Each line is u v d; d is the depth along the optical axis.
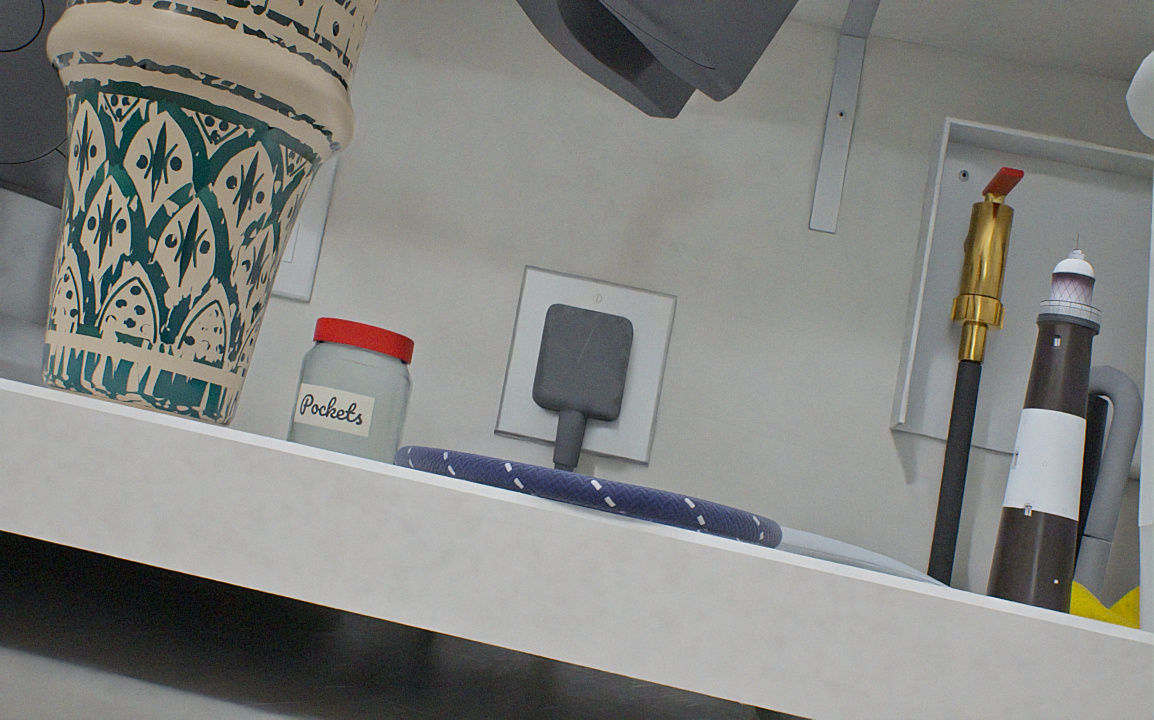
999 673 0.269
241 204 0.332
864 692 0.271
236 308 0.336
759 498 0.999
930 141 1.020
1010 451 0.985
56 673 0.354
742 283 1.018
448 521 0.281
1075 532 0.607
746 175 1.028
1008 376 0.991
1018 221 1.004
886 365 1.003
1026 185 1.006
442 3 1.062
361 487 0.284
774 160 1.027
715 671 0.274
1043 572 0.598
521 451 1.017
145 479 0.287
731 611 0.275
